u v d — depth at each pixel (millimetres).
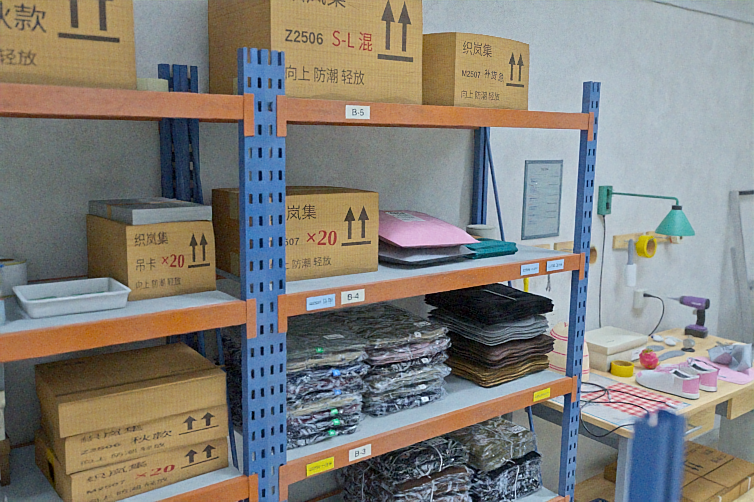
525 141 2825
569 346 2354
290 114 1573
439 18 2469
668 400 2654
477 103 2088
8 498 1525
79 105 1302
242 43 1738
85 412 1458
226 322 1547
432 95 2079
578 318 2374
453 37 2004
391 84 1842
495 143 2723
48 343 1326
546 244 2965
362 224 1894
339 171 2301
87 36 1356
